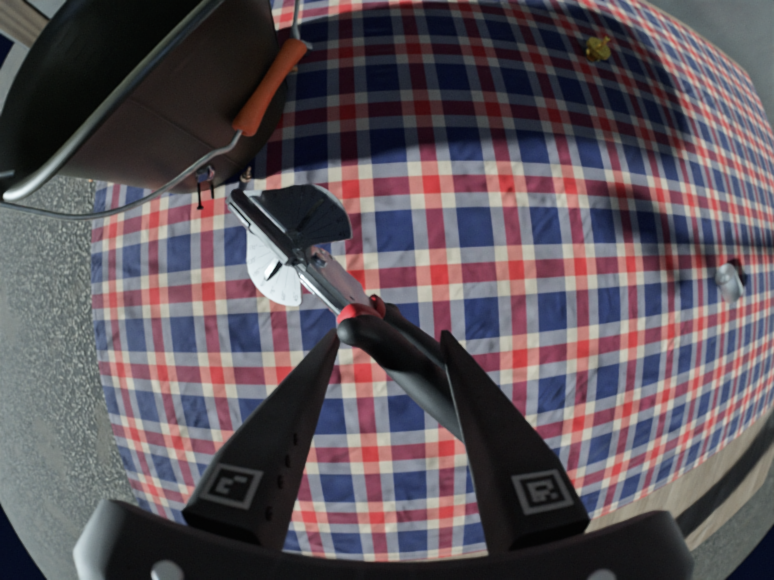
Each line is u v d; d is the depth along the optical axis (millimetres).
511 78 335
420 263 336
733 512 334
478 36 335
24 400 1150
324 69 336
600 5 332
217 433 339
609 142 334
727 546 1115
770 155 329
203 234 338
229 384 338
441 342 165
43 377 1146
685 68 331
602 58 303
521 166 335
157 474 340
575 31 333
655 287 335
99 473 1145
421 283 337
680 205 334
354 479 338
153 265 338
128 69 257
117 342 339
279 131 337
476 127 335
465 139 336
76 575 1163
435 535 338
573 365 336
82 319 1140
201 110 192
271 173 337
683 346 334
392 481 338
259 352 338
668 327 335
